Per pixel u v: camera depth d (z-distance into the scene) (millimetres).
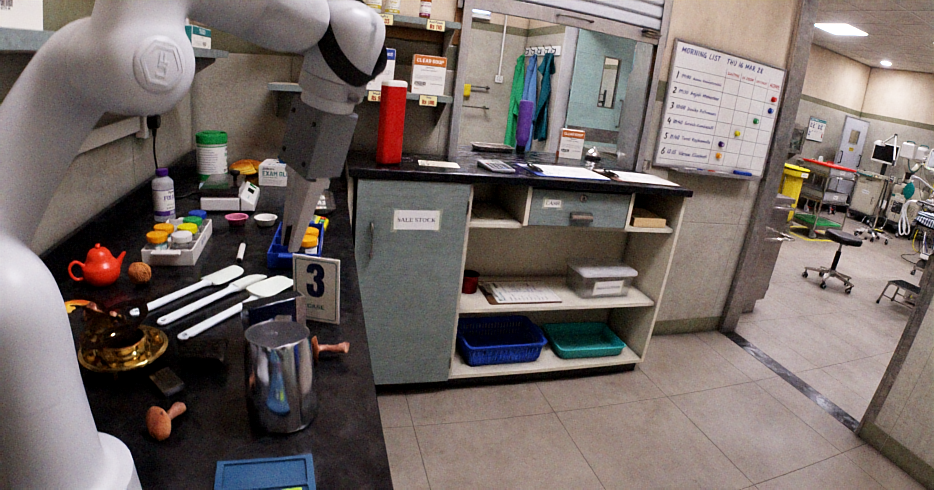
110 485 332
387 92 1565
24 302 252
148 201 1233
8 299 244
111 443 374
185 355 599
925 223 3407
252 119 1755
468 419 1876
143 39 287
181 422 515
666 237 2116
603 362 2210
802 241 5474
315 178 557
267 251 1045
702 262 2634
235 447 496
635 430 1898
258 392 509
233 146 1769
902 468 1668
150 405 530
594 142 5295
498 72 5910
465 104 5945
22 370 257
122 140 1069
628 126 2293
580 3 1910
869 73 7689
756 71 2278
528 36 5799
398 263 1726
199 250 974
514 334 2344
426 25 1654
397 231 1683
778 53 2302
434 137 1979
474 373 2020
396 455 1637
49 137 339
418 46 1831
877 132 7630
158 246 895
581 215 1870
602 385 2197
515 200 1910
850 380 2383
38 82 319
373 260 1697
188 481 438
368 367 685
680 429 1921
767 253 3032
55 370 281
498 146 2369
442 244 1747
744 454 1779
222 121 1725
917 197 6680
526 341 2287
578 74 4964
